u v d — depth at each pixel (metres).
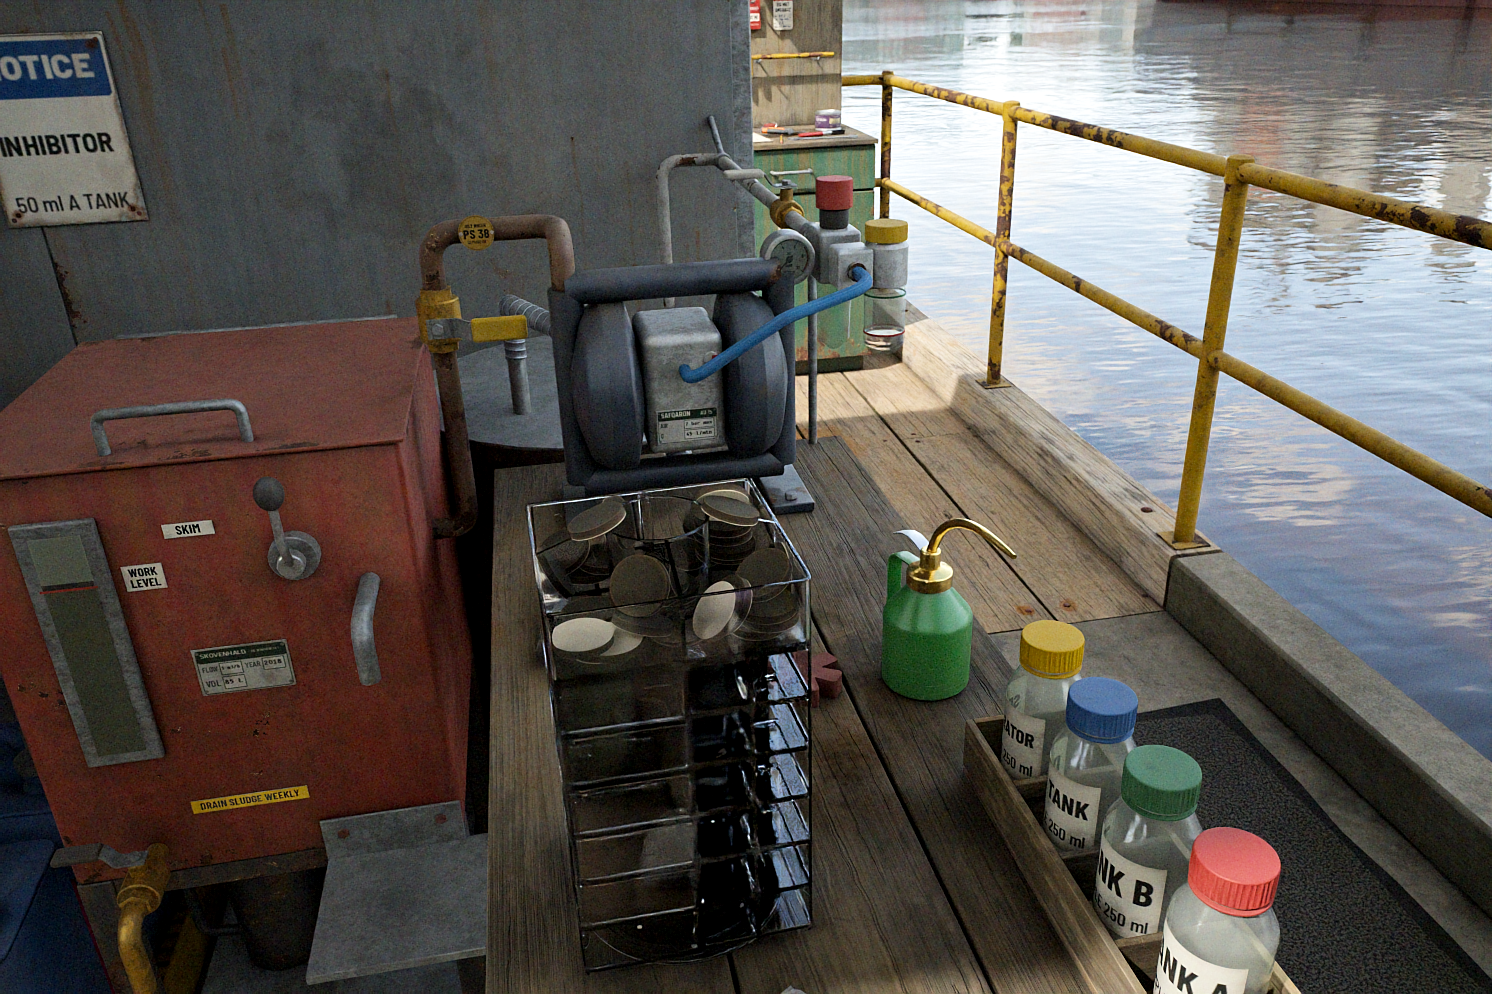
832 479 1.426
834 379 4.466
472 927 1.285
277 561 1.189
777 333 1.256
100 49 1.831
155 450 1.175
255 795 1.337
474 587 1.759
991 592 2.918
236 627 1.246
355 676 1.300
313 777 1.344
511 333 1.286
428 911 1.309
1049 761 0.773
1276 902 1.934
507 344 1.659
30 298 1.967
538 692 1.015
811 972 0.724
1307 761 2.273
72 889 1.517
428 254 1.285
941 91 4.057
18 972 1.342
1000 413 3.694
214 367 1.427
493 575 1.218
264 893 1.562
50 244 1.938
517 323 1.283
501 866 0.817
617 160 2.067
